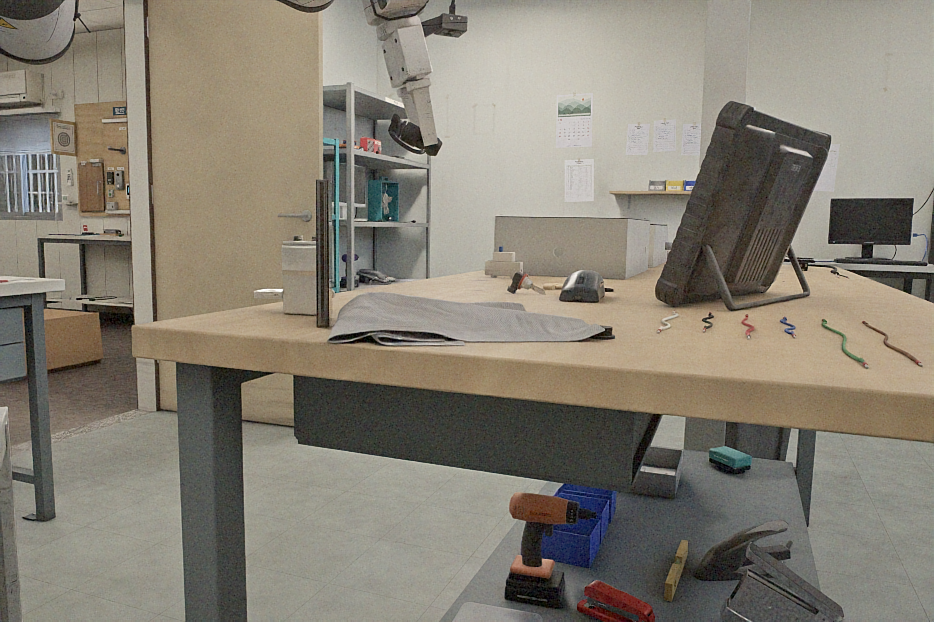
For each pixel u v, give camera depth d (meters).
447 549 2.125
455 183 5.380
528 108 5.118
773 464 2.338
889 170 4.348
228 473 0.783
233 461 0.790
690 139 4.746
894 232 4.143
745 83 2.367
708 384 0.539
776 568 1.309
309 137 3.160
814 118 4.466
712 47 2.391
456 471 2.802
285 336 0.687
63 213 6.869
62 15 0.821
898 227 4.133
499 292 1.179
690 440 2.556
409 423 0.857
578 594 1.489
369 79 5.418
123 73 6.419
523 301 1.045
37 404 2.203
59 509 2.353
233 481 0.792
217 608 0.781
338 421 0.894
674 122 4.771
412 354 0.627
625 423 0.763
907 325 0.851
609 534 1.785
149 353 0.737
